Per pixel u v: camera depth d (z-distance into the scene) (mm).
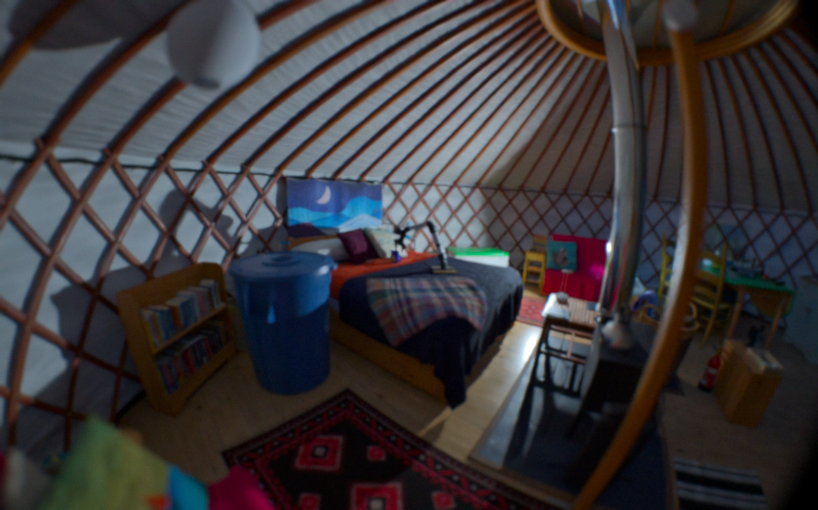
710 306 1432
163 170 1365
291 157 2405
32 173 503
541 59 1870
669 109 1739
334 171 3153
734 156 1472
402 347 1579
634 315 2404
